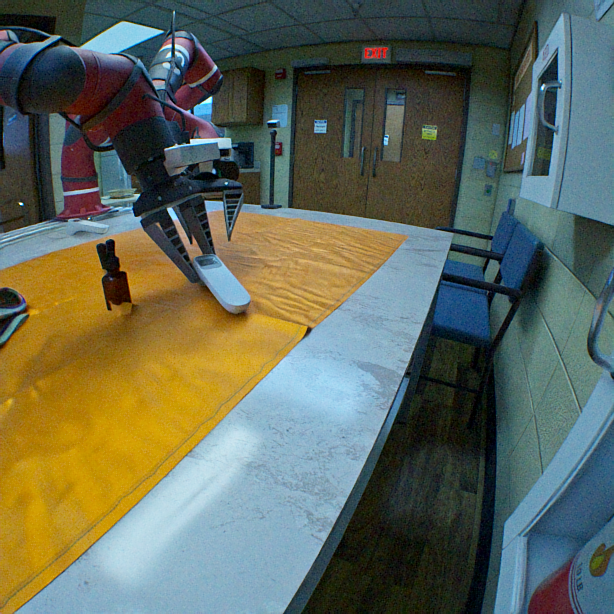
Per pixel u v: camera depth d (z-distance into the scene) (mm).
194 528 159
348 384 296
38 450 184
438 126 2932
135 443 211
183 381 283
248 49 3259
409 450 1220
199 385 280
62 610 92
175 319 389
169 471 194
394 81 2925
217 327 377
